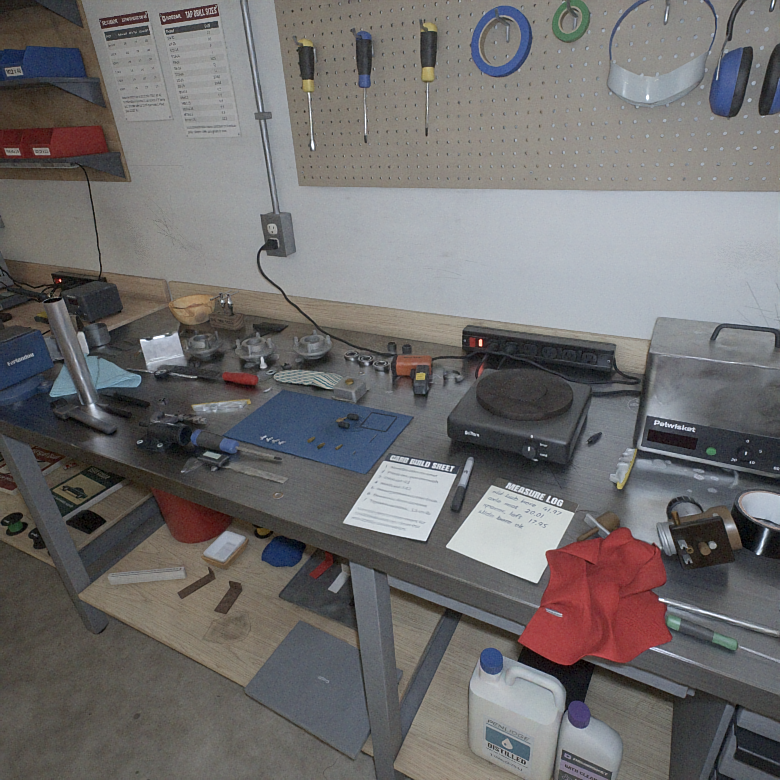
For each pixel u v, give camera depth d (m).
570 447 0.936
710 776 0.842
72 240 2.048
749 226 1.048
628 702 1.290
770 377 0.825
